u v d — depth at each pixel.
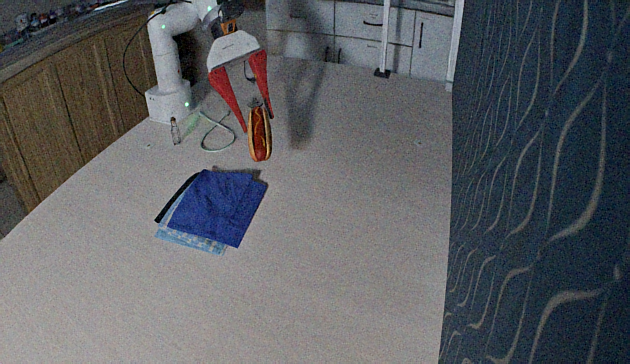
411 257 0.516
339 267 0.506
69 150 1.502
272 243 0.546
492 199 0.286
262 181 0.677
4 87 1.065
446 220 0.579
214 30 0.601
